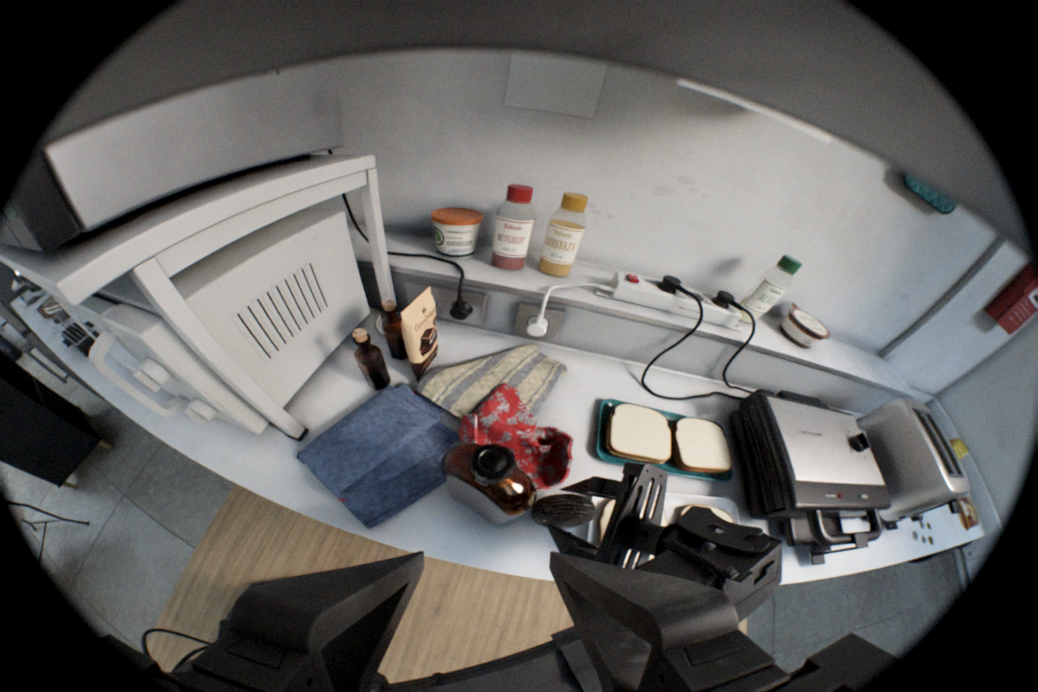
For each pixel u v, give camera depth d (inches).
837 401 21.26
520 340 23.36
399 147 18.38
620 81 12.63
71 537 17.92
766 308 19.21
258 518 15.09
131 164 4.15
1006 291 9.90
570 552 9.20
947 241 11.39
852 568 10.58
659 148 15.47
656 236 20.53
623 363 22.92
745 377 21.67
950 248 11.59
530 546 12.45
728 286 22.23
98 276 3.96
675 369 22.72
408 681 3.49
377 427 14.97
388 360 20.05
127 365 13.30
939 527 11.34
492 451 7.96
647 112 13.81
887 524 11.95
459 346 21.99
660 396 20.48
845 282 18.29
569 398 19.66
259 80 6.25
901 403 13.80
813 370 19.19
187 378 8.97
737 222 17.89
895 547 11.03
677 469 16.21
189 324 7.20
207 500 33.48
